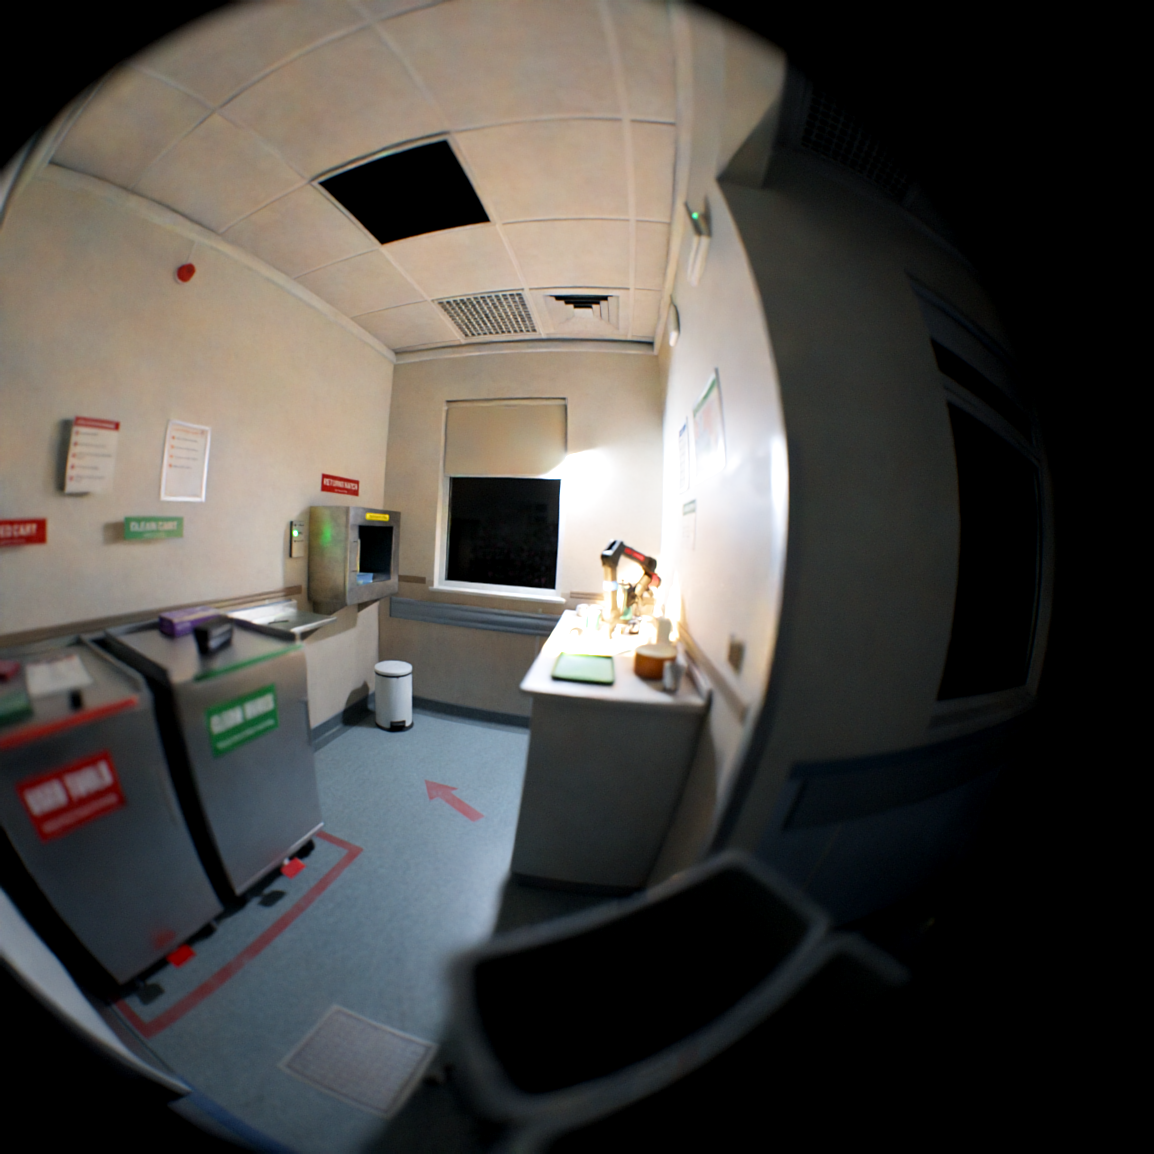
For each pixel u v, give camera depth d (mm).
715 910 415
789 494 618
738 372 828
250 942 809
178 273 1042
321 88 468
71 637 876
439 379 2833
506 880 1333
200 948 688
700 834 792
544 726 1228
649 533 2445
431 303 2142
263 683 1147
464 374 2767
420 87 533
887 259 341
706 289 953
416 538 2984
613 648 1686
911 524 484
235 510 1727
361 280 1827
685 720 1075
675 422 1884
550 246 1465
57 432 786
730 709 840
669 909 406
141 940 473
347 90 503
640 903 389
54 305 578
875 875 459
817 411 570
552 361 2550
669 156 690
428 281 1872
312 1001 634
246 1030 427
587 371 2478
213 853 905
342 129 698
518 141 795
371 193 1093
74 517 923
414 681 3082
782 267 532
